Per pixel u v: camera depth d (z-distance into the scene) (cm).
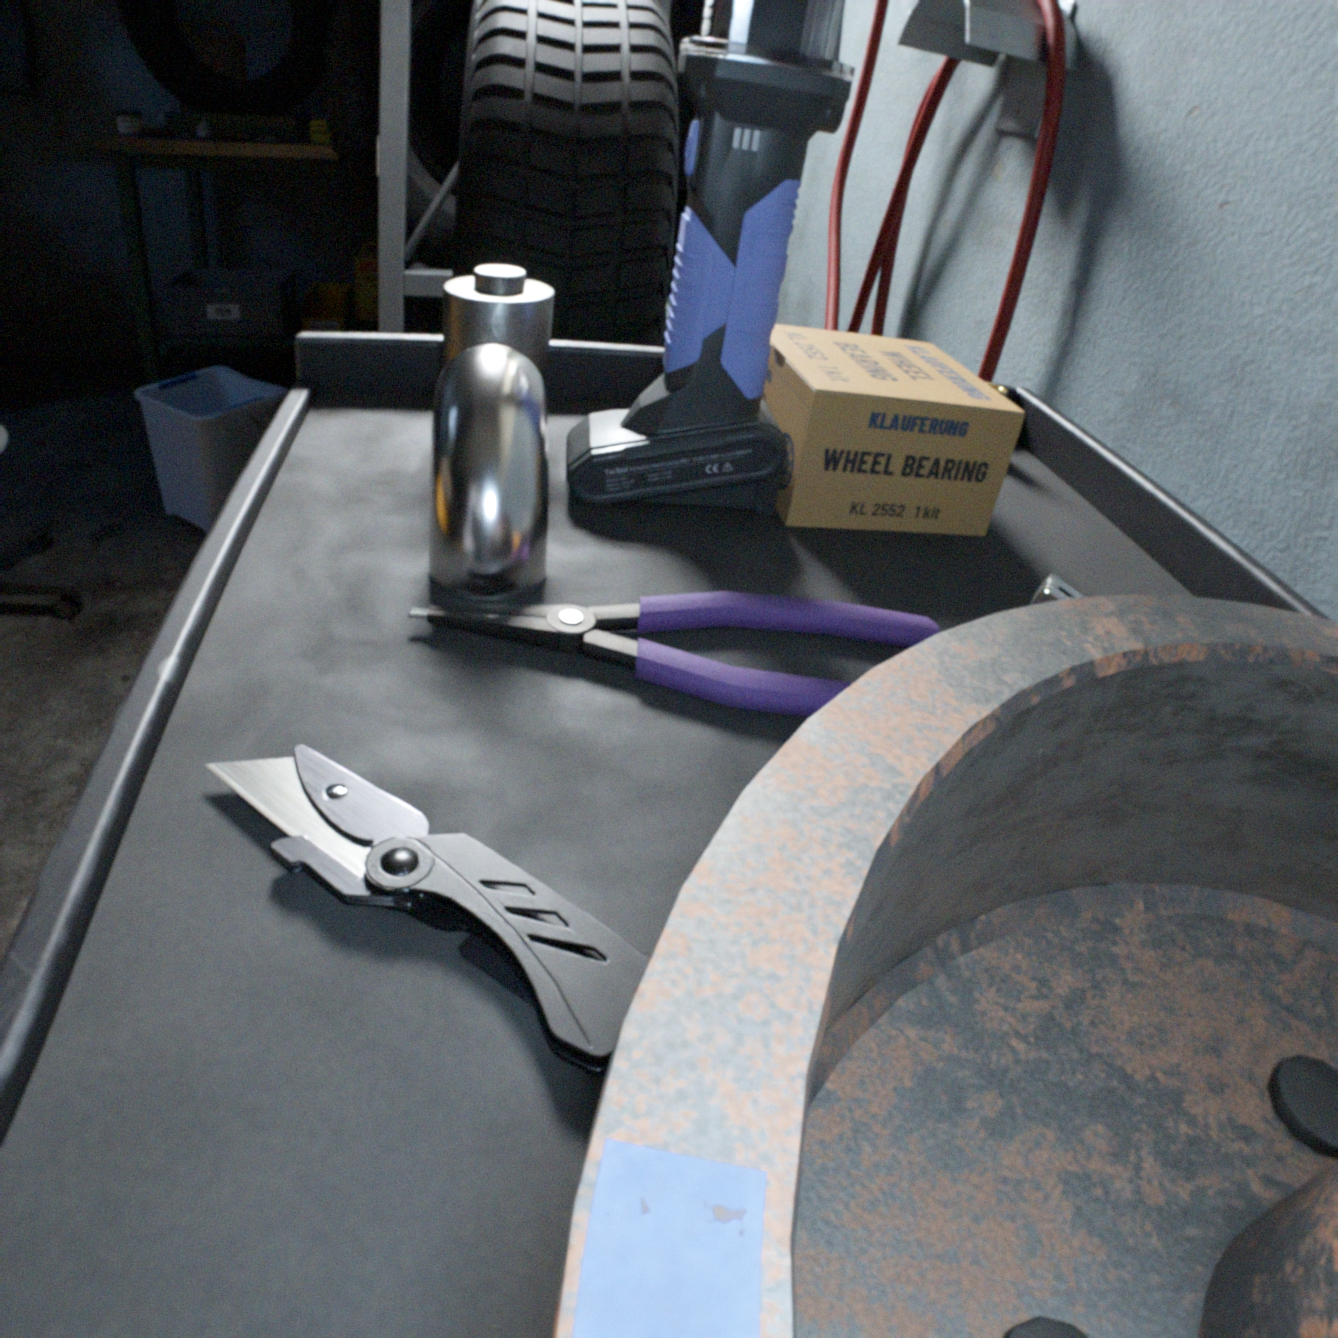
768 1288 5.2
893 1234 11.1
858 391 34.7
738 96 28.0
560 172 68.9
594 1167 5.7
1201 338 42.0
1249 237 38.3
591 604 30.3
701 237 31.5
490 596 29.5
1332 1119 12.8
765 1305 5.1
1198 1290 10.5
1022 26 48.3
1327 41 33.7
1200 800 15.6
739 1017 6.9
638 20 71.8
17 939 15.6
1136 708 13.6
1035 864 15.5
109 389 280.4
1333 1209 8.8
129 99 261.4
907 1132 12.5
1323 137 34.0
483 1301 12.6
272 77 230.7
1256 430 38.8
